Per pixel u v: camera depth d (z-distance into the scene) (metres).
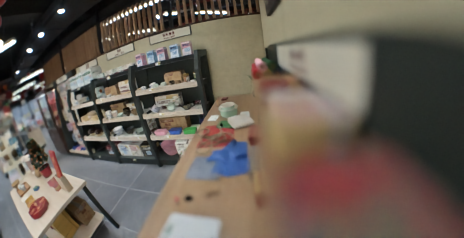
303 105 0.260
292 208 0.095
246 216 0.554
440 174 0.059
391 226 0.053
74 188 0.872
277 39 0.980
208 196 0.673
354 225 0.067
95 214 1.096
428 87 0.079
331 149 0.218
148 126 2.095
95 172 2.143
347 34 0.212
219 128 1.318
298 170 0.116
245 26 1.835
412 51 0.092
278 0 0.686
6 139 1.029
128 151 2.369
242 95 2.152
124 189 1.808
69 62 2.166
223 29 1.869
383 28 0.127
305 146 0.220
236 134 1.191
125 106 2.270
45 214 0.511
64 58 2.162
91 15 1.972
